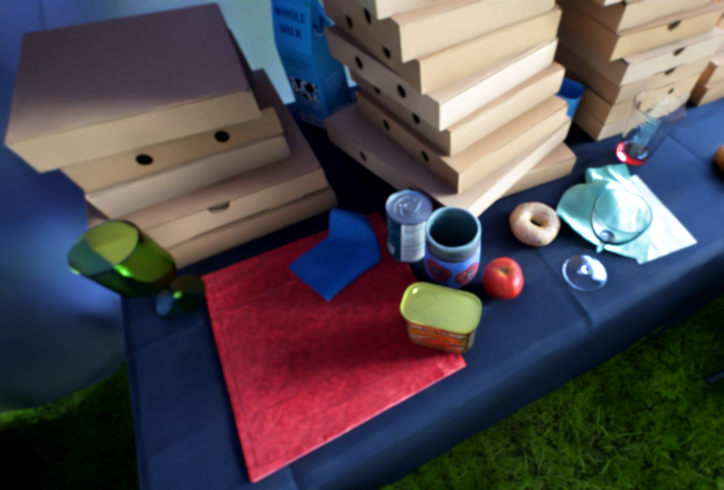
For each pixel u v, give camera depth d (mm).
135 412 483
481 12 480
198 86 487
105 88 477
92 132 446
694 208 718
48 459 1081
